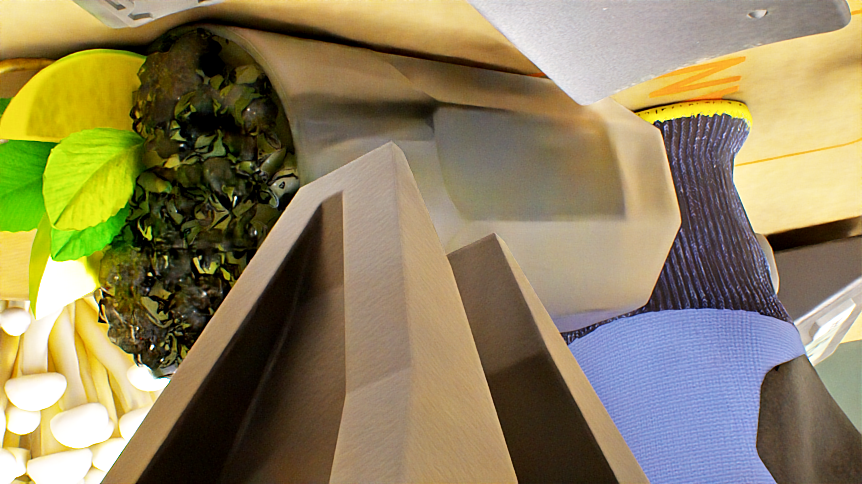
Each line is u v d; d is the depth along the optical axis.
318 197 0.147
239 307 0.138
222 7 0.419
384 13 0.439
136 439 0.129
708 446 0.508
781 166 0.633
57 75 0.417
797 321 0.710
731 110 0.546
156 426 0.129
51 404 0.544
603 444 0.137
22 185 0.429
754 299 0.530
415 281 0.124
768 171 0.637
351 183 0.144
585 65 0.443
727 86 0.538
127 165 0.406
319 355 0.133
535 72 0.498
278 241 0.144
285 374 0.134
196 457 0.128
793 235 0.736
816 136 0.605
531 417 0.141
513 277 0.150
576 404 0.139
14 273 0.513
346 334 0.121
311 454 0.124
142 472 0.124
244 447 0.131
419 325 0.118
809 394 0.524
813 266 0.715
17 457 0.556
